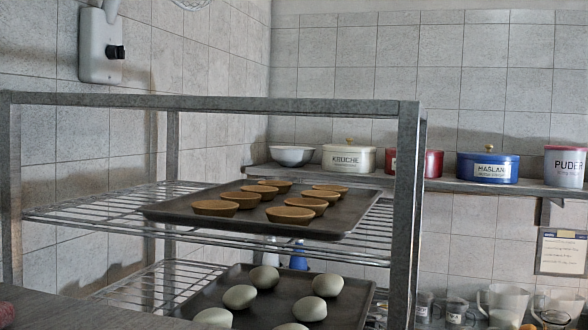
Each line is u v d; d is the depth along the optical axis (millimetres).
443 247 1766
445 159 1745
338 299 927
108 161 1015
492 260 1715
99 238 1002
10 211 713
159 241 1225
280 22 1910
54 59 855
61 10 862
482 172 1492
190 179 1359
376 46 1798
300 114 1049
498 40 1665
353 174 1591
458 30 1705
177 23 1245
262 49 1846
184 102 611
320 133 1885
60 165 885
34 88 816
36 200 835
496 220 1703
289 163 1725
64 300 492
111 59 936
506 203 1689
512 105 1664
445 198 1753
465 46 1701
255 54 1780
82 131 935
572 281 1631
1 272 768
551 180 1470
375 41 1798
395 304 540
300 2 1882
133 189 987
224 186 970
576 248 1617
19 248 731
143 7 1100
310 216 663
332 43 1849
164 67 1198
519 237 1682
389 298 542
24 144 803
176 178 1170
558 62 1608
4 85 755
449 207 1751
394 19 1772
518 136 1664
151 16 1133
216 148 1509
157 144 1188
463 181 1509
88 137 952
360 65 1821
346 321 827
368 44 1807
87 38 901
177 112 1156
